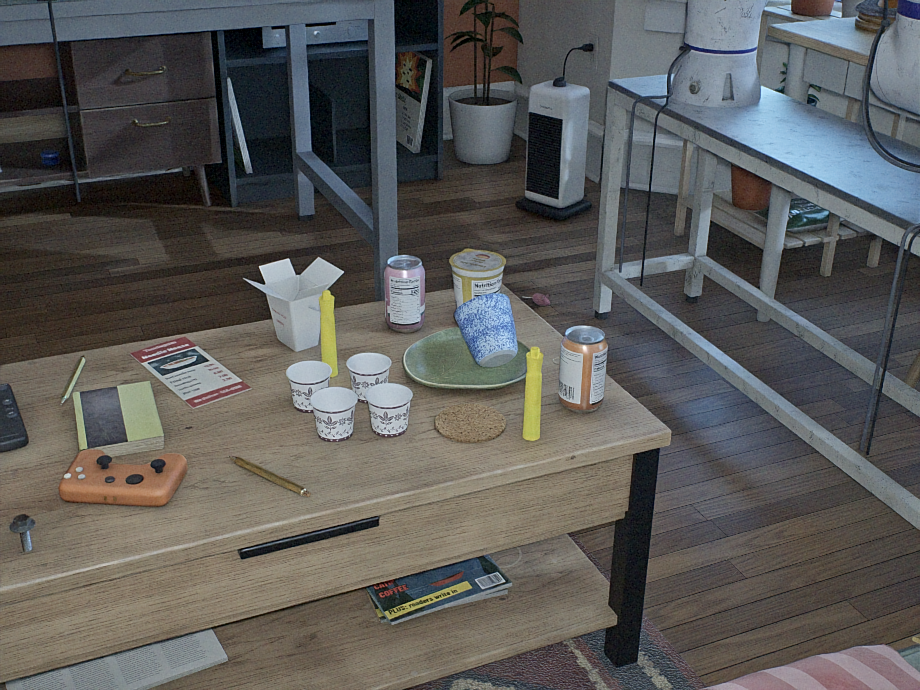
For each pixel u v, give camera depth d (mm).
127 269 3186
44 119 3687
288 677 1622
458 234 3450
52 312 2932
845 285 3136
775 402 2277
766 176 2179
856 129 2322
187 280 3122
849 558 2048
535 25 4141
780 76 3531
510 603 1771
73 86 3356
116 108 3365
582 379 1594
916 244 1844
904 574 2009
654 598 1944
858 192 1974
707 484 2256
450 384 1680
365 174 3811
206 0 2406
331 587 1492
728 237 3450
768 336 2849
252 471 1483
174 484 1426
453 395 1671
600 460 1558
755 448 2377
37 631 1340
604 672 1775
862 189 1989
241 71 3879
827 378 2655
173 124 3452
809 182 2063
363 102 4104
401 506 1451
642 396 2570
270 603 1462
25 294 3030
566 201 3552
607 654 1803
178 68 3389
